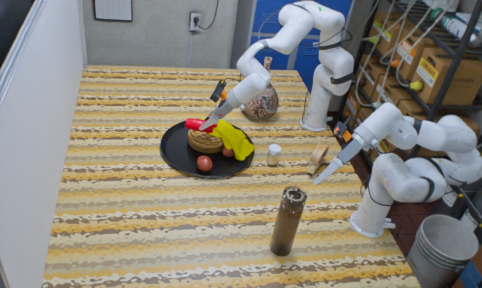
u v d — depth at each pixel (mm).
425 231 2389
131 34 2877
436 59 2339
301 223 1570
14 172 1008
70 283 1271
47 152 1374
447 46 2246
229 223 1528
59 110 1584
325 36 1755
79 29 2124
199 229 1490
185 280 1327
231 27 2950
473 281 1884
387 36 2829
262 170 1776
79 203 1518
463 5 2756
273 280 1365
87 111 1952
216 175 1717
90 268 1319
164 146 1811
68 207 1498
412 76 2626
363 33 3129
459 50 2134
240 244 1461
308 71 2762
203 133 1796
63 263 1321
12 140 996
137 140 1832
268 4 2451
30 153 1161
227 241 1464
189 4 2811
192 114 2035
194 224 1505
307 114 2035
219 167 1756
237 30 2865
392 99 2770
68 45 1795
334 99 3455
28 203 1131
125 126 1898
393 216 2818
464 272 1947
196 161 1768
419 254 2253
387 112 1276
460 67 2313
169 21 2861
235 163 1789
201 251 1419
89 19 2774
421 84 2460
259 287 1339
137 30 2866
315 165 1761
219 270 1370
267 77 1612
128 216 1498
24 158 1099
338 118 3530
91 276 1298
